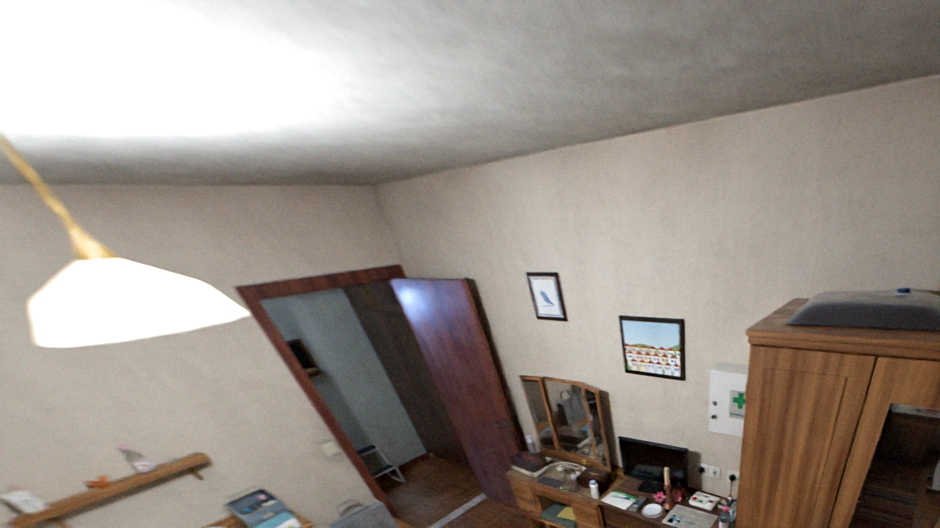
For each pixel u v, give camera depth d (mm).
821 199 1456
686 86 1068
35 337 1766
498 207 2195
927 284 1438
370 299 3548
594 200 1894
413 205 2513
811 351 1264
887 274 1481
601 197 1869
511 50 757
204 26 588
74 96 799
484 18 632
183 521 2322
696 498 2495
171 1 523
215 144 1255
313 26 613
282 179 2047
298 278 2434
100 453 2004
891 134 1273
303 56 710
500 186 2113
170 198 1960
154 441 2142
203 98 866
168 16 556
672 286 1938
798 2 666
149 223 1930
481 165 2100
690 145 1569
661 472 2544
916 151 1266
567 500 2818
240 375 2347
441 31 662
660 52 826
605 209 1891
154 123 1004
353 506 3082
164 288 843
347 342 3929
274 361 2455
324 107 992
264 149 1374
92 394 1934
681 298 1949
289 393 2560
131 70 708
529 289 2415
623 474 2723
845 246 1498
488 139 1514
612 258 2017
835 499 1536
